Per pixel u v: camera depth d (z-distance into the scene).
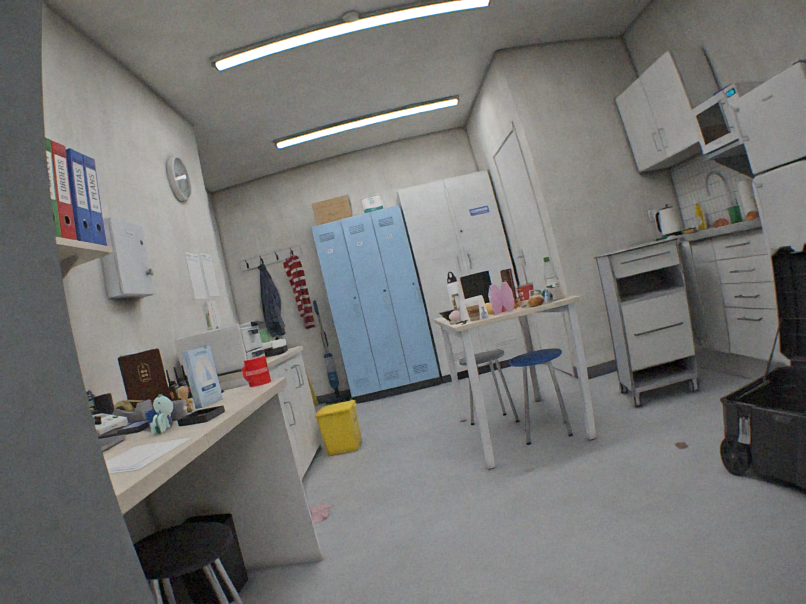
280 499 1.785
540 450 2.314
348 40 2.866
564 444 2.284
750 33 1.781
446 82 3.839
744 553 0.937
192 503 1.828
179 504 1.835
